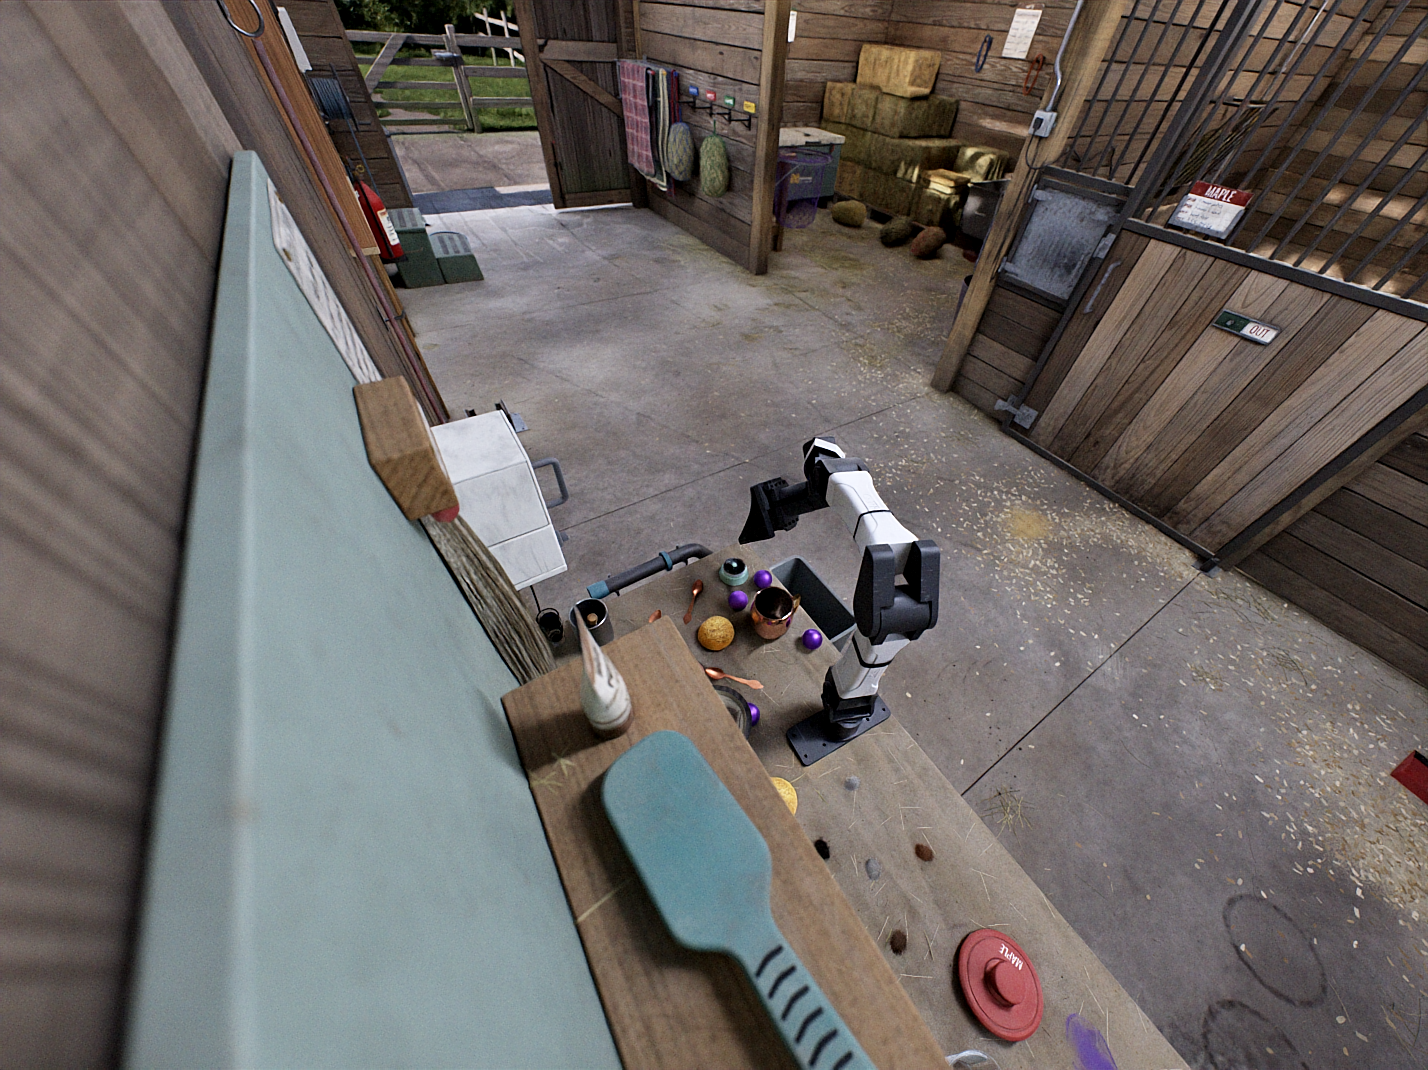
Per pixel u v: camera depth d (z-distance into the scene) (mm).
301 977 82
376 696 160
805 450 866
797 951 287
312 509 177
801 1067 237
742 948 264
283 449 175
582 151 5415
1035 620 2145
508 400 3016
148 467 130
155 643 106
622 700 331
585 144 5388
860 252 5385
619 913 294
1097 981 676
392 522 289
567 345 3534
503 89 11770
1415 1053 1278
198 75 399
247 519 131
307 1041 77
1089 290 2406
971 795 1637
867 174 6143
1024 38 5077
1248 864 1552
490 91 11275
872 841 773
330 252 753
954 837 785
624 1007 267
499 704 369
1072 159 2560
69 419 111
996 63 5369
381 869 119
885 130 5718
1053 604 2213
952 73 5772
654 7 4458
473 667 334
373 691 159
